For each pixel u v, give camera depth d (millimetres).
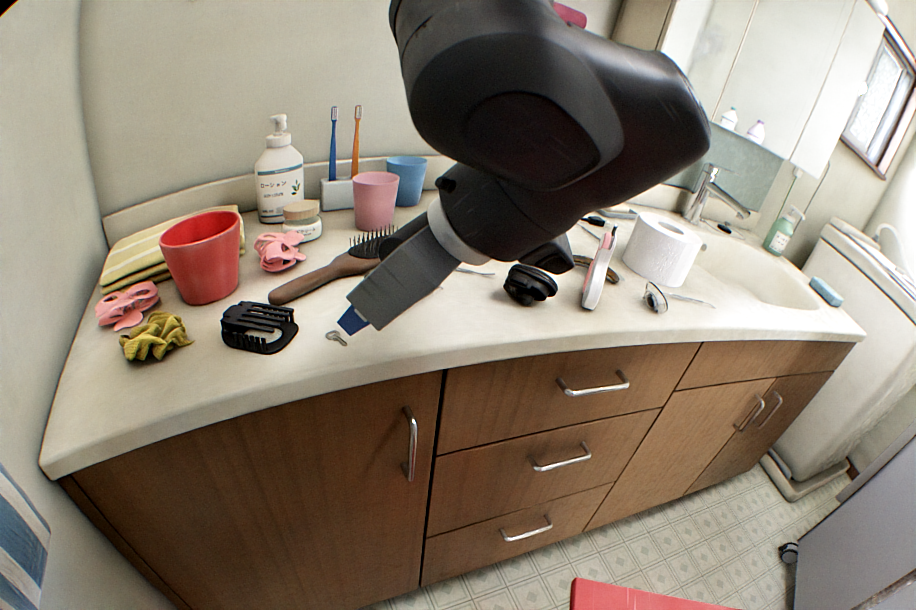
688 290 672
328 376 426
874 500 983
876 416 1326
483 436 651
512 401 609
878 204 1104
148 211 500
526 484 833
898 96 614
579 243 685
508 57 117
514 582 1202
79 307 418
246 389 392
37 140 194
